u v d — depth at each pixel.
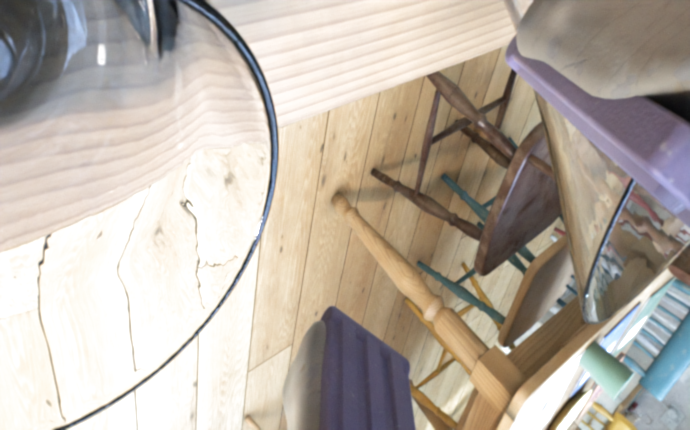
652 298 1.714
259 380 2.057
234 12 0.217
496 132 1.446
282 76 0.250
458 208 2.434
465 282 2.961
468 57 0.341
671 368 2.164
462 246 2.683
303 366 0.080
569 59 0.057
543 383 1.296
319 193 1.714
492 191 2.579
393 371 0.084
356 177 1.802
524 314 2.153
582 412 2.012
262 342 1.937
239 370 1.931
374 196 1.933
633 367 2.248
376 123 1.724
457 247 2.649
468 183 2.371
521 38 0.068
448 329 1.501
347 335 0.083
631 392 3.535
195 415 1.893
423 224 2.292
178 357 1.671
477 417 1.510
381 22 0.274
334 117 1.578
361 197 1.882
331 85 0.274
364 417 0.074
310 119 1.517
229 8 0.215
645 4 0.052
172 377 1.702
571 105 0.054
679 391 3.754
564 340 1.542
